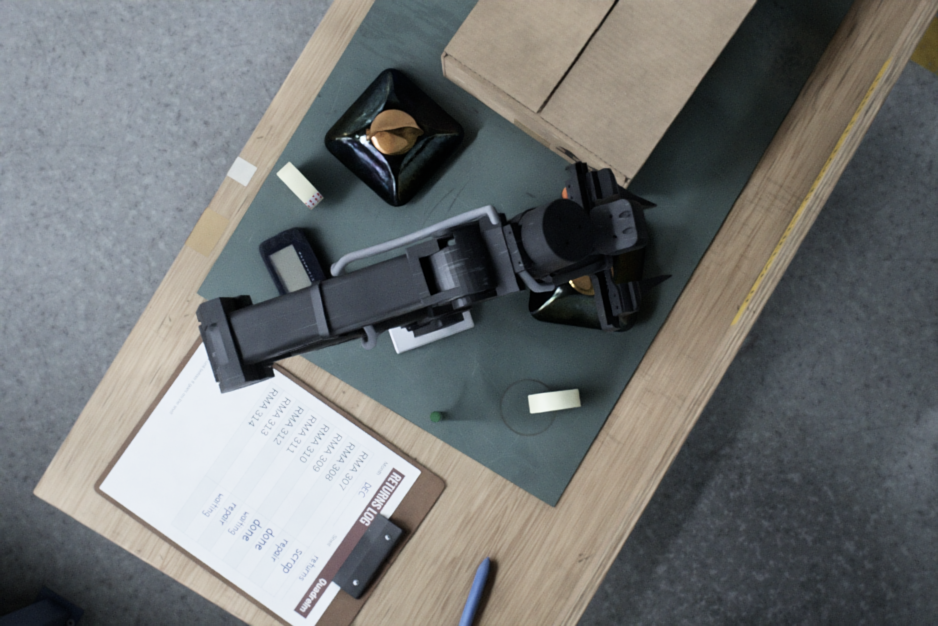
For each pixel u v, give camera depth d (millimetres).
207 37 3550
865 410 3494
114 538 2629
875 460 3487
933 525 3478
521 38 2521
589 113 2515
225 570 2621
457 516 2629
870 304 3509
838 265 3514
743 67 2672
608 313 2353
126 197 3528
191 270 2656
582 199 2379
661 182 2660
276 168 2663
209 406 2638
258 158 2667
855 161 3529
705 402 2550
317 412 2636
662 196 2658
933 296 3509
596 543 2626
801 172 2663
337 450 2632
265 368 2330
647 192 2659
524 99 2512
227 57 3547
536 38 2520
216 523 2625
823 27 2675
